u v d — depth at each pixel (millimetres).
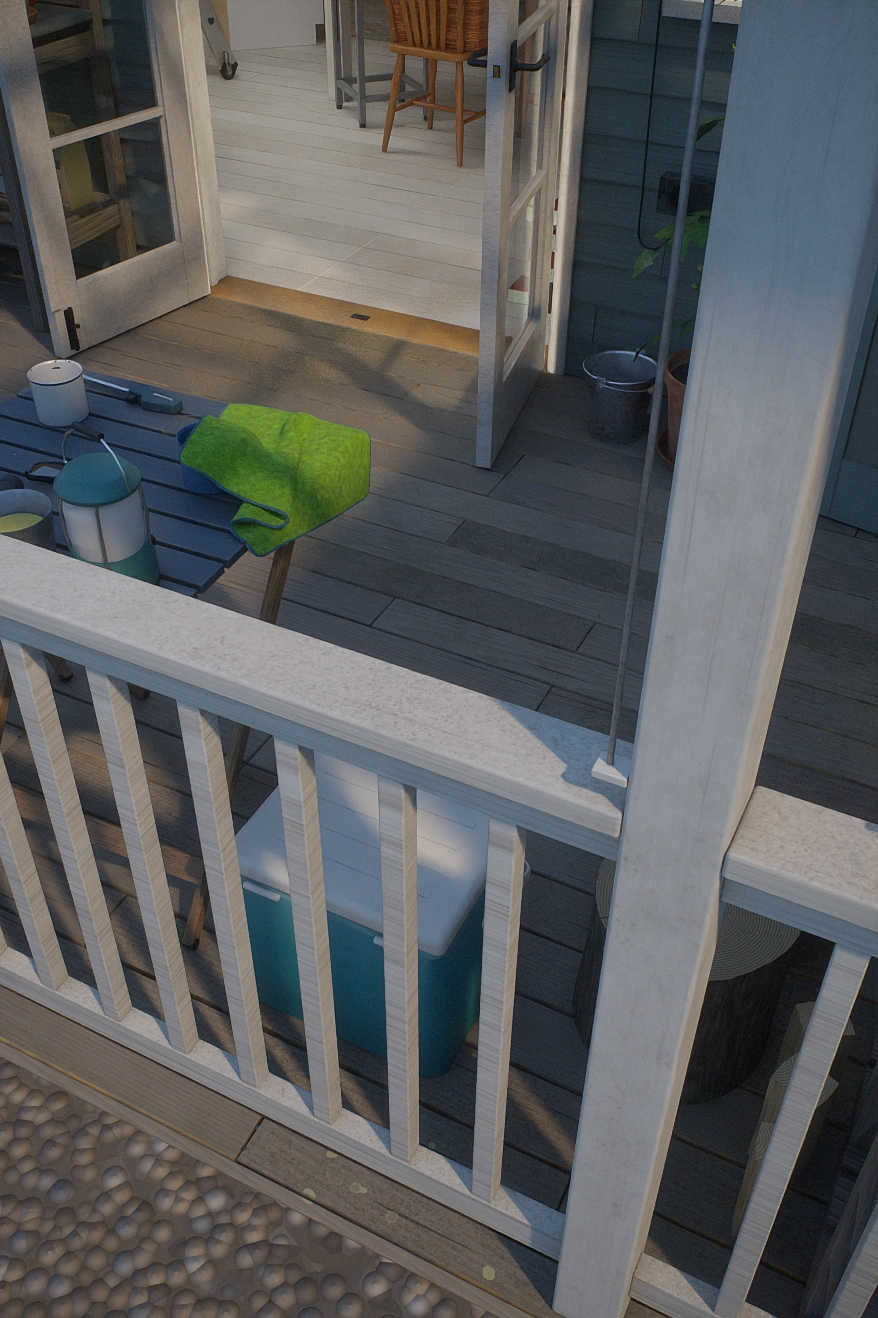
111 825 2105
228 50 6301
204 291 4184
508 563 2987
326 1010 1540
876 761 2459
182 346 3909
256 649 1210
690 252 3393
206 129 4009
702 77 691
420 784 1183
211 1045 1792
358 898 1742
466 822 1854
